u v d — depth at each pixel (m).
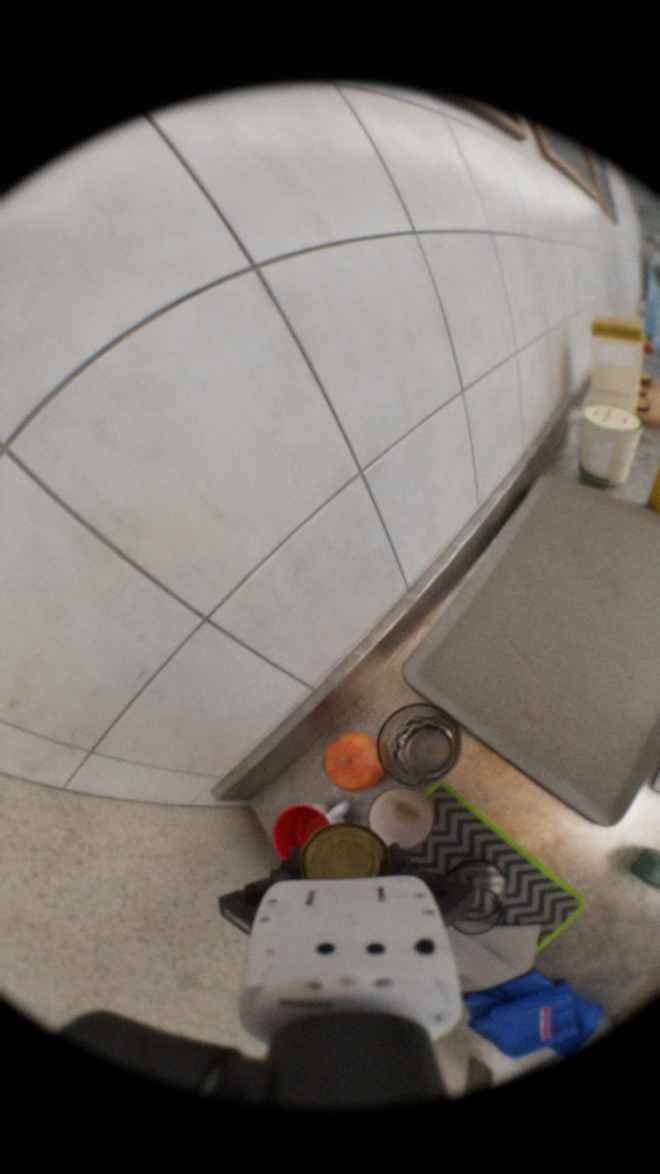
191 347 0.131
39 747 0.172
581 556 0.376
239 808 0.437
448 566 0.415
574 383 0.526
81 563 0.153
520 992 0.096
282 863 0.171
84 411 0.114
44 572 0.138
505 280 0.226
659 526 0.318
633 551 0.329
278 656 0.315
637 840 0.154
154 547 0.183
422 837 0.253
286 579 0.272
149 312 0.103
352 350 0.192
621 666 0.270
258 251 0.110
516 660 0.350
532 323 0.303
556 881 0.178
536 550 0.422
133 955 0.101
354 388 0.213
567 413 0.503
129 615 0.192
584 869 0.171
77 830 0.178
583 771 0.234
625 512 0.366
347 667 0.386
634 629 0.281
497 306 0.245
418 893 0.107
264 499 0.219
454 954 0.162
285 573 0.268
